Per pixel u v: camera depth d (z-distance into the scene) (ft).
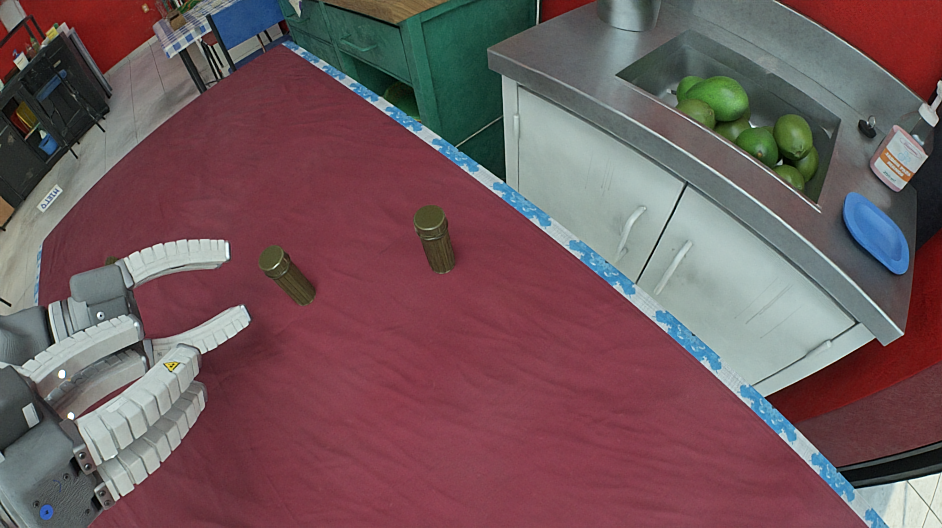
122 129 7.389
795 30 1.416
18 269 5.373
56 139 7.182
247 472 1.066
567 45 1.653
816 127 1.507
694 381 1.115
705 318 1.843
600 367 1.177
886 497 2.263
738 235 1.372
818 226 1.050
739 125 1.598
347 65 3.286
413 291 1.368
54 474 0.292
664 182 1.534
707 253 1.576
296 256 1.491
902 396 0.932
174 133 2.153
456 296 1.345
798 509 0.831
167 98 7.656
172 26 3.768
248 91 2.251
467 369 1.213
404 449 1.098
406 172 1.663
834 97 1.444
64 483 0.308
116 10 9.003
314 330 1.320
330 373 1.236
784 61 1.599
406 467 1.069
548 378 1.176
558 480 1.016
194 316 1.388
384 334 1.295
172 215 1.717
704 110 1.510
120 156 6.654
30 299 4.801
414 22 2.141
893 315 0.842
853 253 0.981
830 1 1.161
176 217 1.704
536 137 2.008
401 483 1.045
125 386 1.235
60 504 0.290
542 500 0.991
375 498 1.023
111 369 0.640
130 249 1.637
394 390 1.195
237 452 1.102
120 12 9.199
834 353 1.217
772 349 1.545
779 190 1.140
